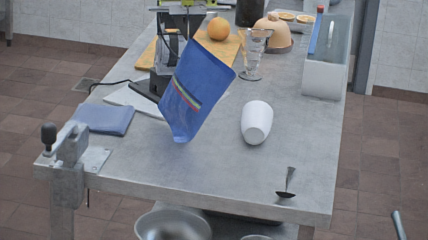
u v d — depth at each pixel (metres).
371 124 4.442
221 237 2.927
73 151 1.818
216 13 2.941
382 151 4.155
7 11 4.937
